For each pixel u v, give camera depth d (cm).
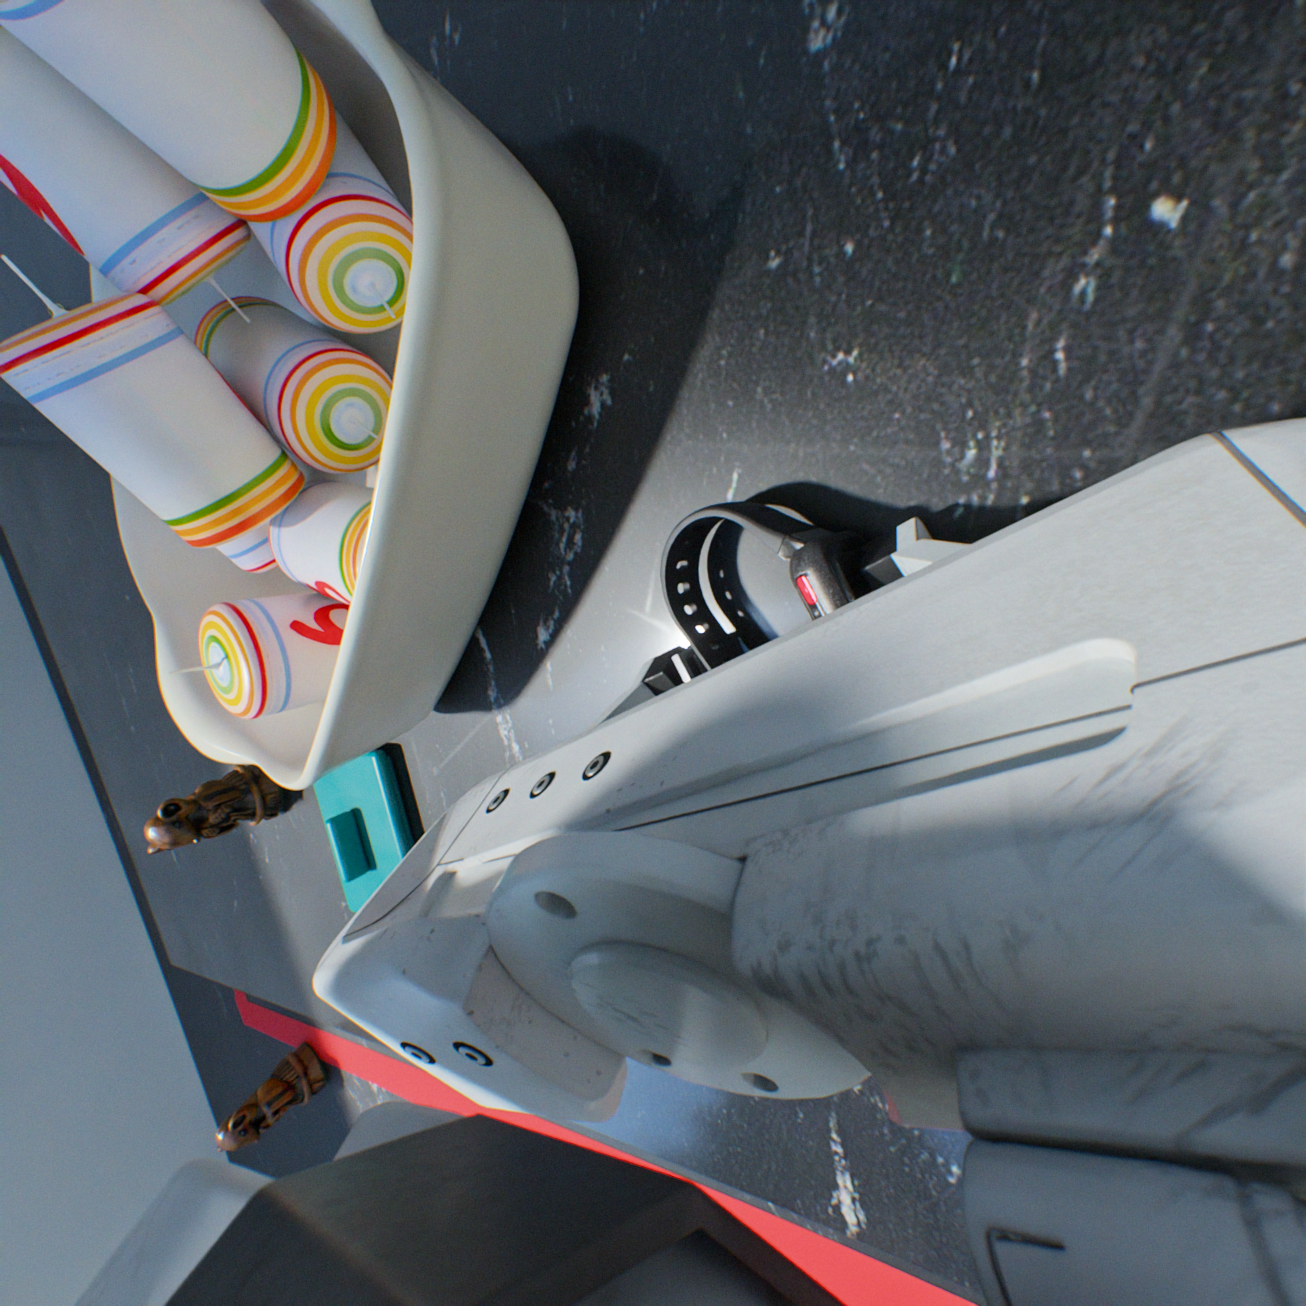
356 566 20.4
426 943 9.9
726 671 12.2
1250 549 6.0
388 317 21.7
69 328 17.0
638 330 18.5
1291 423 7.0
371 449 23.9
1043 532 8.5
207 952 64.4
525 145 19.3
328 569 21.5
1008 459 13.9
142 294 19.5
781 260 15.7
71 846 75.3
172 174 18.3
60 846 74.6
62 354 17.0
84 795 77.0
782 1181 23.4
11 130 16.4
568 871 7.6
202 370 19.6
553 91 18.3
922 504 15.1
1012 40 12.3
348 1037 47.0
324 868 41.8
